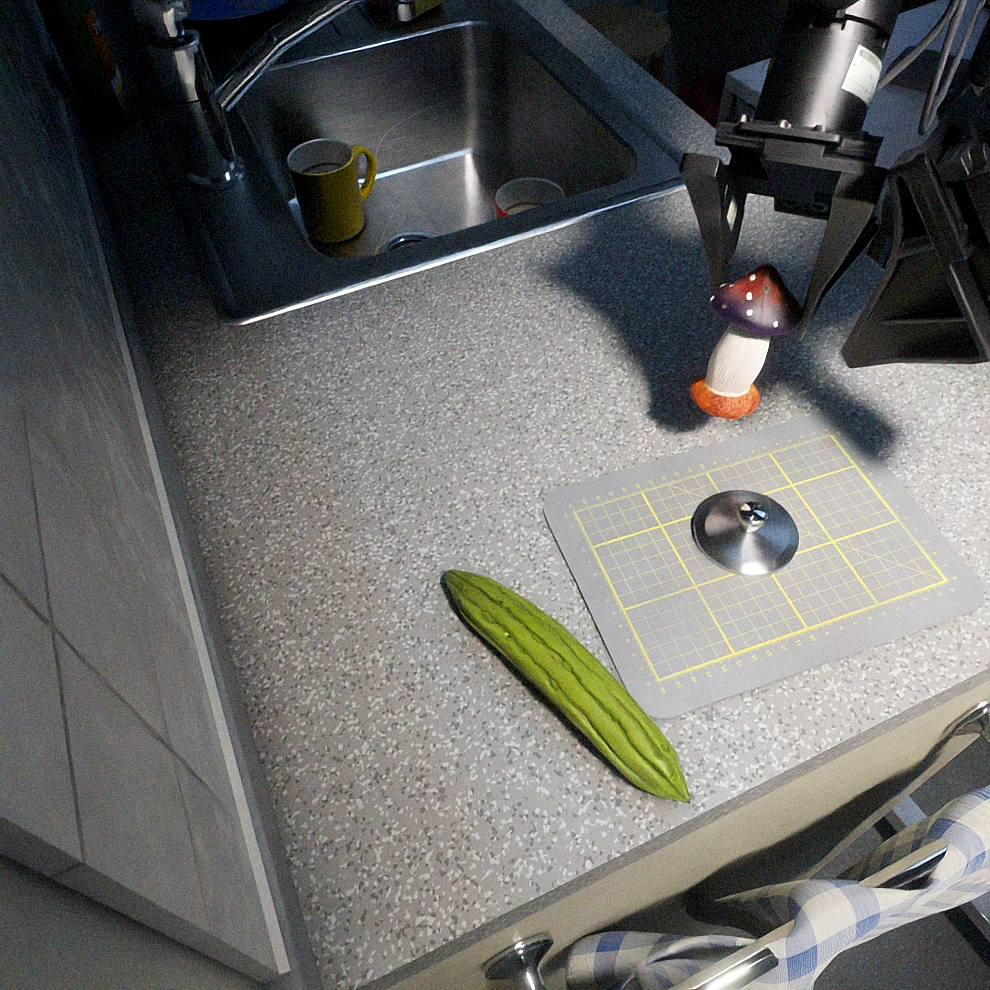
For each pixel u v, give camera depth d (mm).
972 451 585
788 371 639
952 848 534
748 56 2523
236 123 889
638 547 542
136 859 234
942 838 543
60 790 200
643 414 617
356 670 498
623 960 565
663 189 785
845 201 406
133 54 993
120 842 227
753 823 550
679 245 739
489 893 421
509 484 581
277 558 549
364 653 505
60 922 197
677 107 883
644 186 792
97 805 220
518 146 1069
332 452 604
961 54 658
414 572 539
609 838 435
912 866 530
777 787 483
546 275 719
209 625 467
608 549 542
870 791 703
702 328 672
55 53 903
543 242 748
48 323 386
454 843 436
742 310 479
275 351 672
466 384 642
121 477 420
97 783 226
